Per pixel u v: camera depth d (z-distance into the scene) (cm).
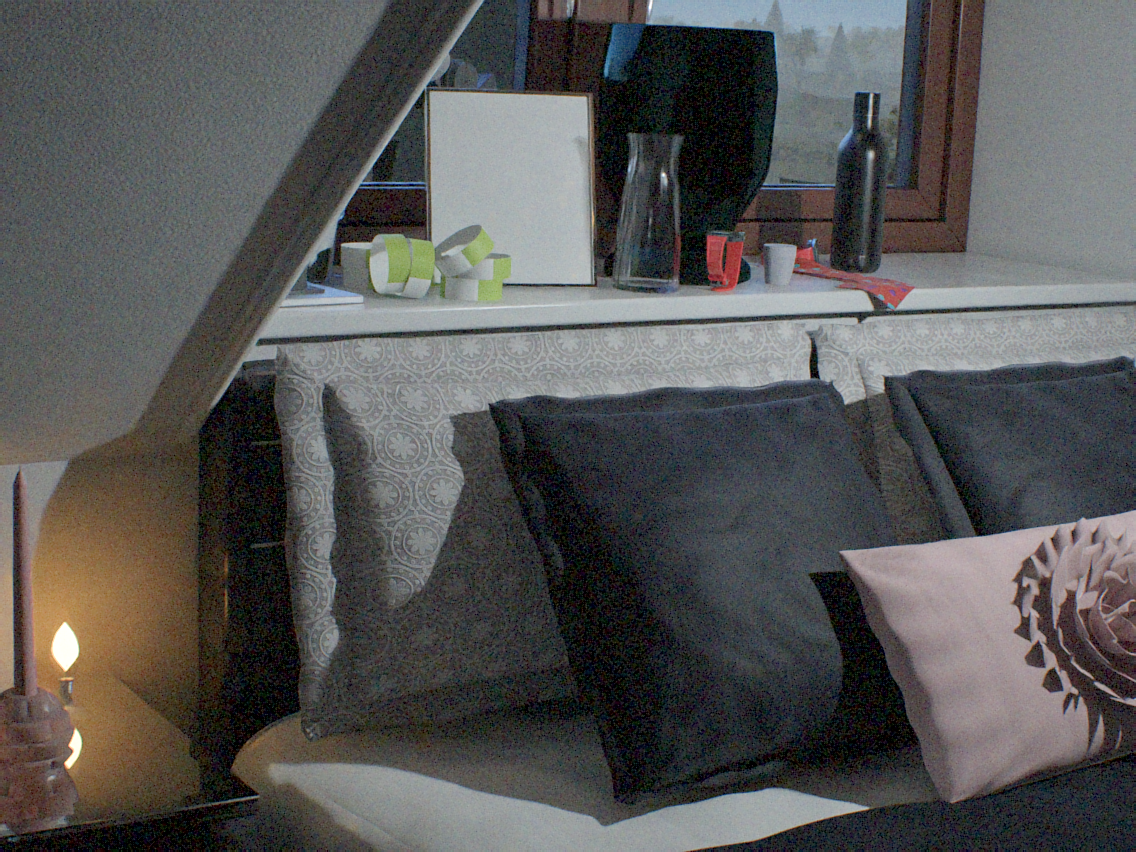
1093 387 228.3
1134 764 185.0
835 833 164.8
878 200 258.5
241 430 189.3
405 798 175.9
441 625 187.3
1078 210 282.6
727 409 200.6
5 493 187.0
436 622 187.2
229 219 159.2
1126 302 274.1
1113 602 191.8
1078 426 220.5
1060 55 282.7
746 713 178.1
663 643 178.3
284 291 171.0
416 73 146.9
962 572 187.0
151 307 168.1
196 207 155.8
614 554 181.9
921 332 234.4
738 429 197.0
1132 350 250.1
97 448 189.9
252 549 193.6
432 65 146.2
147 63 135.9
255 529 193.0
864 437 228.0
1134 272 274.5
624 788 175.5
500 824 168.9
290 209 161.0
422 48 145.1
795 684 181.1
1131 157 273.1
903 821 168.9
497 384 196.7
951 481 214.5
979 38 295.1
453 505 188.4
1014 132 292.0
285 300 200.1
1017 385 225.1
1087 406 224.0
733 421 198.2
